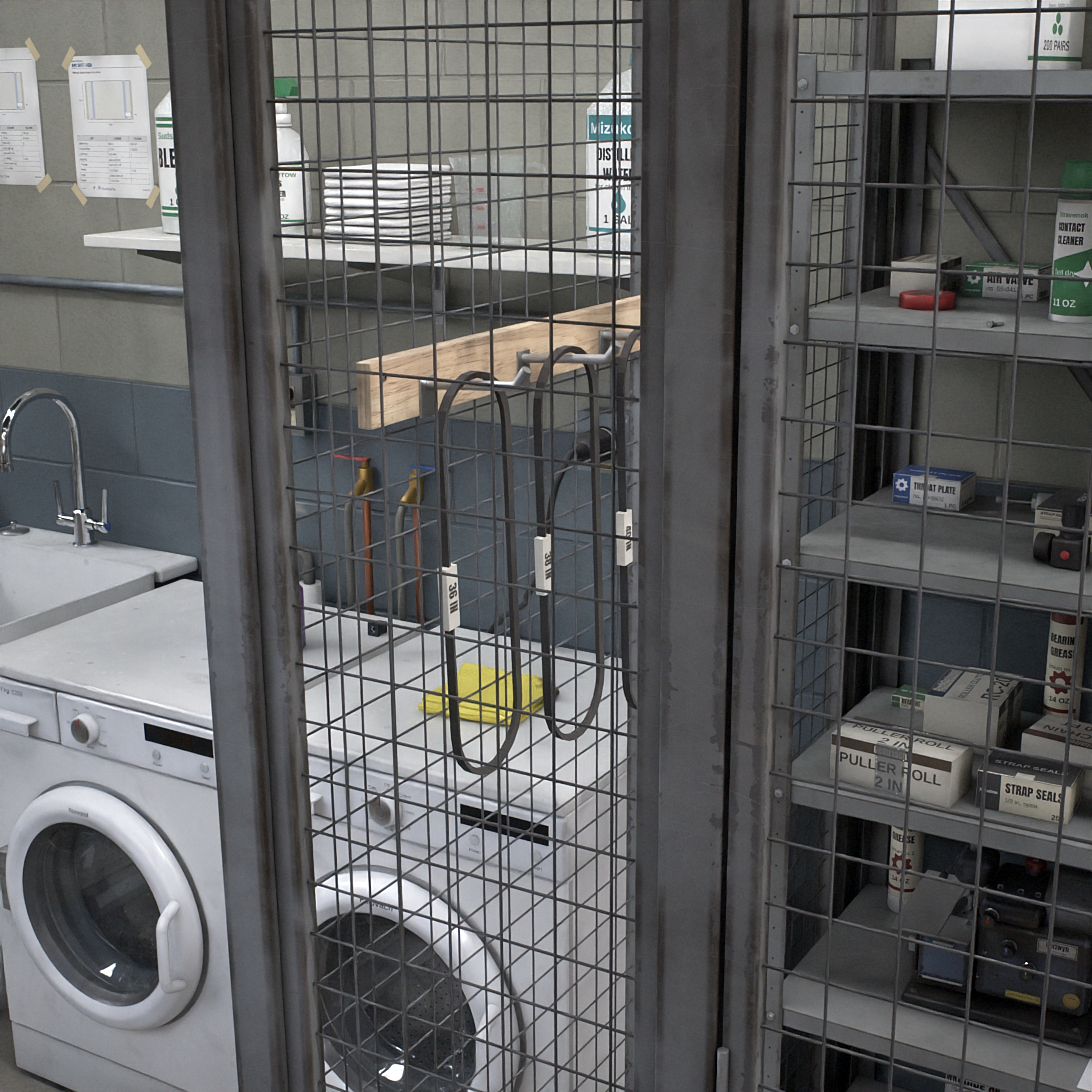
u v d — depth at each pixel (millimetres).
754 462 1065
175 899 2689
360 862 2503
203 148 1237
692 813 1153
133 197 3300
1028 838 2142
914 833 2633
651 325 1092
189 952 2709
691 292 1057
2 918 3012
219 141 1228
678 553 1109
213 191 1243
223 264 1255
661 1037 1216
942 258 2351
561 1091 2404
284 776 1372
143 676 2775
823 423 1047
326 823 2520
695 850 1160
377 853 2480
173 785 2680
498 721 1253
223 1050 2777
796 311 2129
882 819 2247
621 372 1731
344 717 1334
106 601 3231
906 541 2267
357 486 3112
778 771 2309
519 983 2395
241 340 1278
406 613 3093
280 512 1308
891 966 2517
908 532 2312
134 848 2699
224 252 1251
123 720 2699
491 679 2678
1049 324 2055
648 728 1171
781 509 1084
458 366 1555
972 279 2310
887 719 2538
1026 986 2349
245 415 1294
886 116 2444
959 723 2404
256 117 1222
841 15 977
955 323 2068
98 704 2723
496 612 1229
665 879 1179
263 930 1412
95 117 3301
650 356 1098
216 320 1272
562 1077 2396
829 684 2669
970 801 2246
